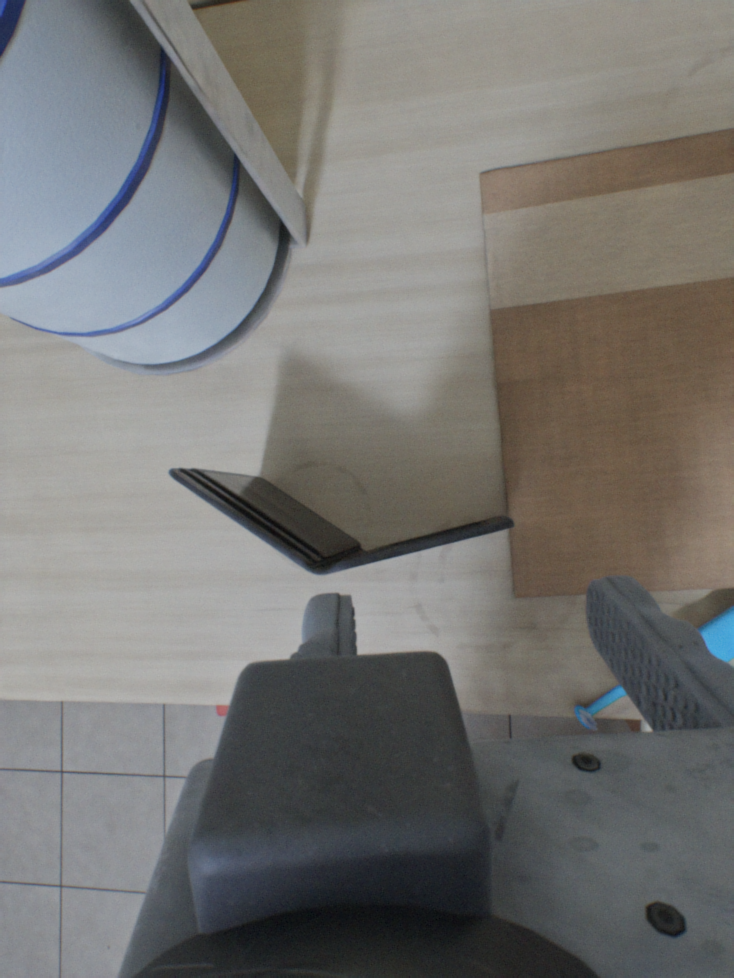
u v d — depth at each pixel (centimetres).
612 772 9.9
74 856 116.6
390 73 33.5
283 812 6.8
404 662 9.4
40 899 117.5
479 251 32.3
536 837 8.8
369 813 6.7
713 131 30.1
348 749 7.6
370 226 33.4
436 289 32.7
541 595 30.7
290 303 34.1
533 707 31.1
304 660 9.6
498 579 31.6
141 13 18.1
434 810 6.7
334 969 6.0
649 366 30.2
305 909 6.6
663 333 30.2
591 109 31.6
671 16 31.0
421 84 33.2
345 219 33.7
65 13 16.7
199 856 6.5
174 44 19.4
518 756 10.4
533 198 31.5
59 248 21.3
